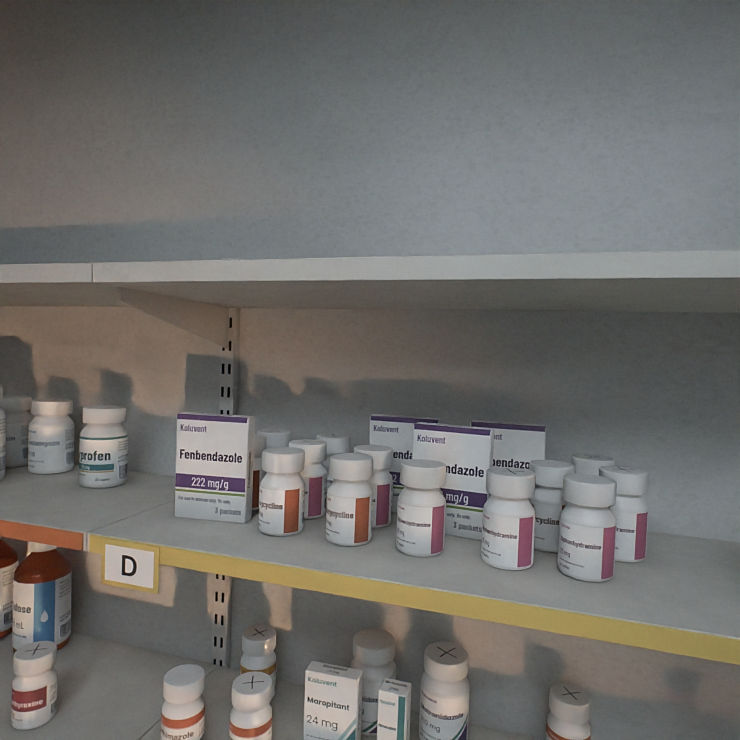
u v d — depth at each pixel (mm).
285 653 735
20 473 743
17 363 863
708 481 582
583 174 612
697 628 368
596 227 609
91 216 815
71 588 795
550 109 621
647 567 478
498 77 637
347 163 694
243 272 459
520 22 628
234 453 557
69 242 828
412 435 611
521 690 644
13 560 807
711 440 580
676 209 585
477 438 533
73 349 830
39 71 838
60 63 825
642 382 599
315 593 720
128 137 792
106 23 799
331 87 698
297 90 712
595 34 605
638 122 594
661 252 366
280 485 521
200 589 772
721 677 582
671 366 590
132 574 496
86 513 574
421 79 664
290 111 716
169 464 783
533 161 627
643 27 591
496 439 591
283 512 520
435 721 592
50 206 837
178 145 767
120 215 799
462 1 647
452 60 652
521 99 630
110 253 806
